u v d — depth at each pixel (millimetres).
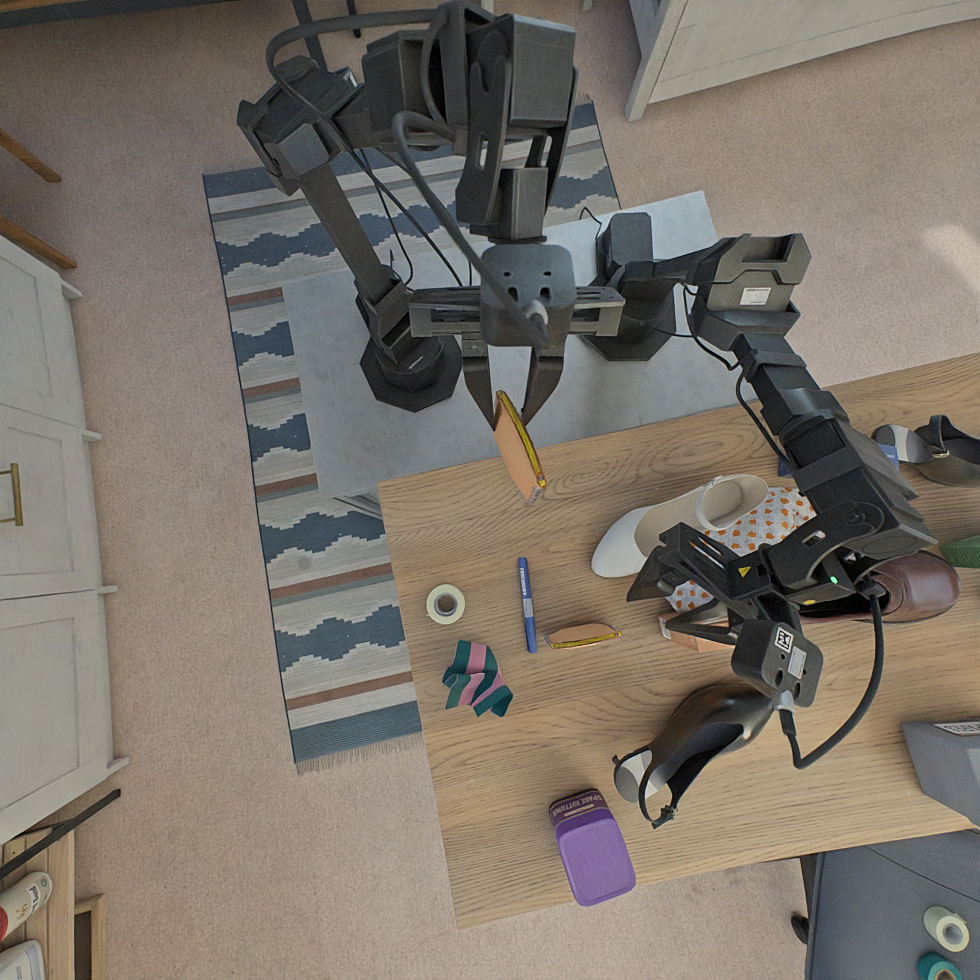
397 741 1256
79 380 1412
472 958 1186
